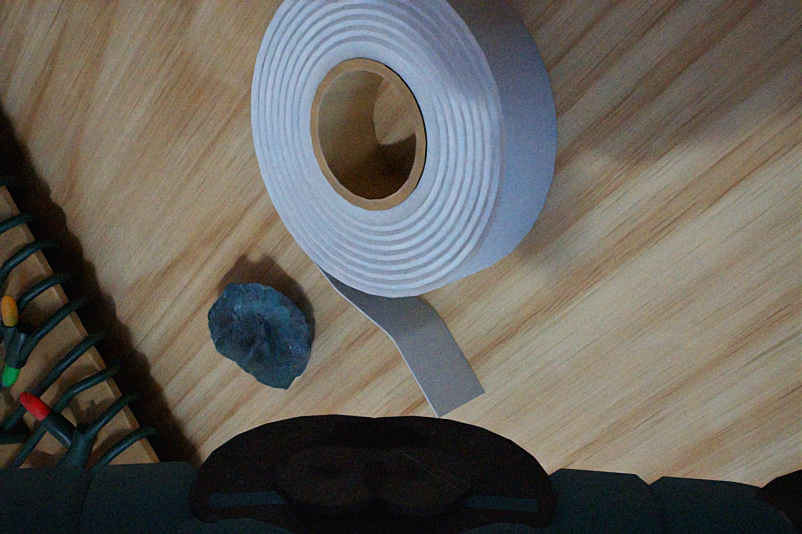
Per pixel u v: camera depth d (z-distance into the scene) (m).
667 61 0.207
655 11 0.206
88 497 0.066
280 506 0.065
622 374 0.232
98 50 0.325
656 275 0.221
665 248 0.218
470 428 0.074
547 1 0.221
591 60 0.218
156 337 0.343
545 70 0.225
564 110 0.225
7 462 0.394
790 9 0.190
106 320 0.359
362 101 0.255
